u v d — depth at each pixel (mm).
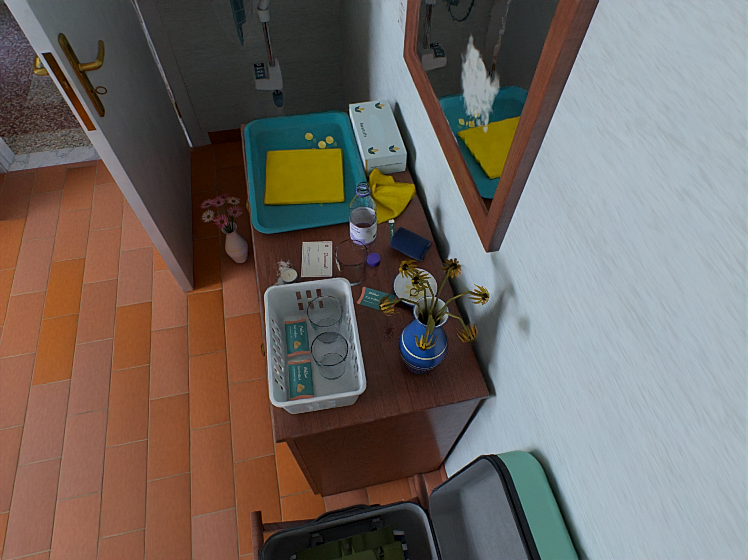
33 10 1089
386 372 1027
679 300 461
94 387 1876
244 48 2214
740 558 442
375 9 1487
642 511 578
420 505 1221
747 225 377
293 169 1327
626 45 471
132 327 2016
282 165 1335
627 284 532
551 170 646
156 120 1987
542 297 735
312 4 2115
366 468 1426
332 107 2585
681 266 451
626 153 497
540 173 676
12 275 2146
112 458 1735
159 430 1791
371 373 1025
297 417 973
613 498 637
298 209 1262
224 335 2002
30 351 1953
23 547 1582
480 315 1027
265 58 2276
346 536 1175
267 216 1248
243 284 2137
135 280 2141
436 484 1702
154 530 1614
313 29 2209
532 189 707
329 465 1288
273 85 1999
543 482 798
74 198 2393
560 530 758
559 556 735
